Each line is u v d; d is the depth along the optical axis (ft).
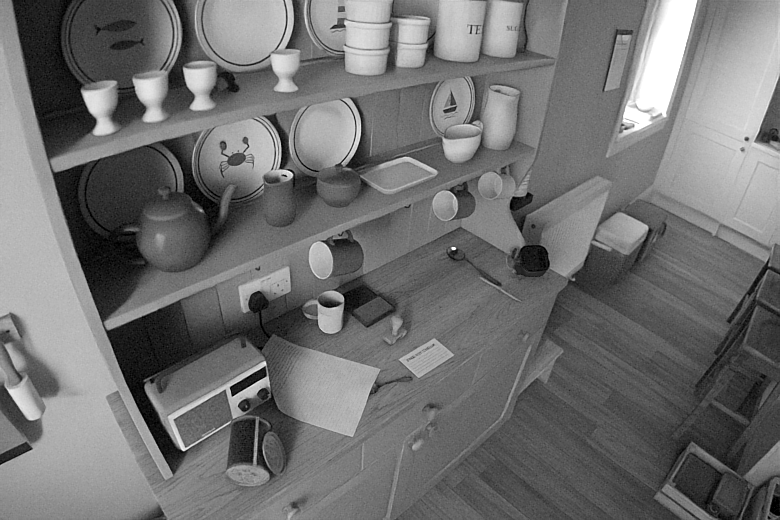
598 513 5.443
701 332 8.479
